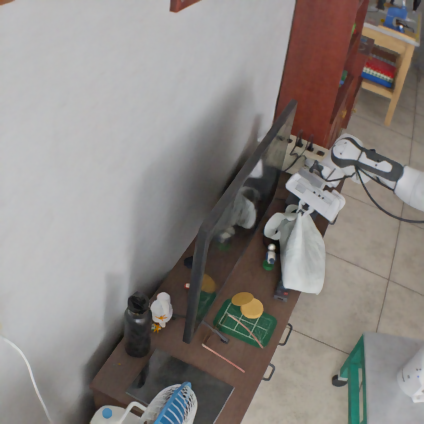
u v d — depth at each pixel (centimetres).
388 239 261.3
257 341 141.6
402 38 295.6
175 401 104.8
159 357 137.4
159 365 135.6
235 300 151.9
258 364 138.4
